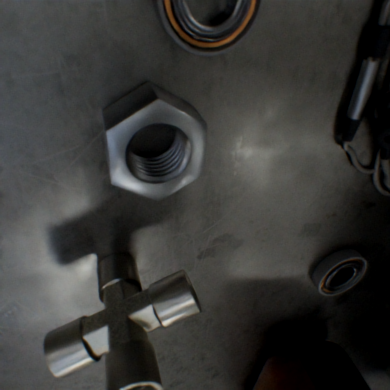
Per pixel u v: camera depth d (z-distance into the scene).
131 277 0.134
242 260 0.170
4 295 0.138
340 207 0.169
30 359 0.165
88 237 0.134
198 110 0.117
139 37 0.099
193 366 0.215
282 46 0.113
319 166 0.149
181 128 0.101
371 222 0.183
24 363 0.166
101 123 0.110
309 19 0.110
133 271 0.138
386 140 0.130
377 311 0.247
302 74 0.121
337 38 0.117
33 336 0.157
